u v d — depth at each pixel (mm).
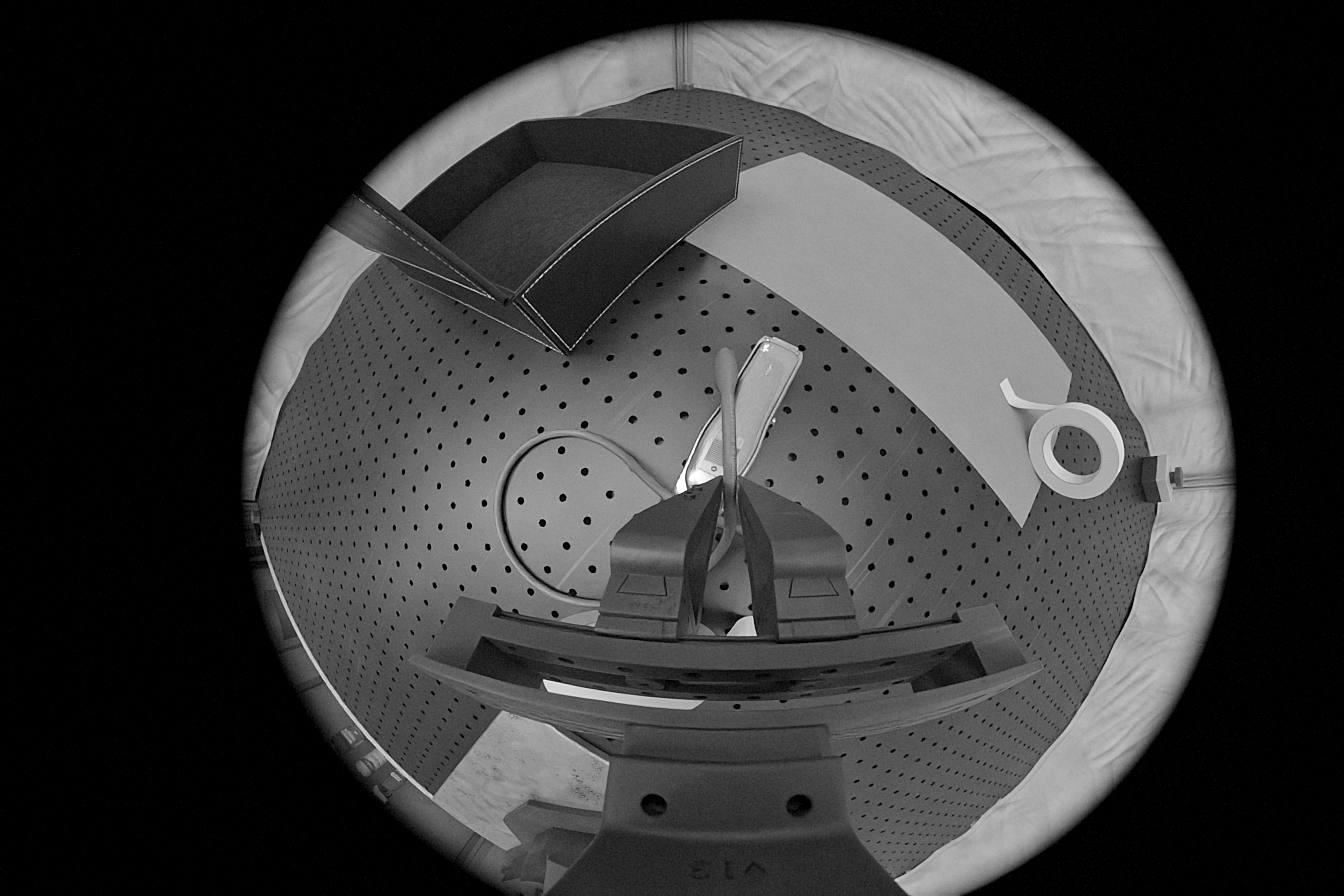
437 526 176
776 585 71
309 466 154
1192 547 163
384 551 167
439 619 170
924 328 223
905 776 193
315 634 135
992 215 256
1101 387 258
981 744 202
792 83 197
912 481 211
